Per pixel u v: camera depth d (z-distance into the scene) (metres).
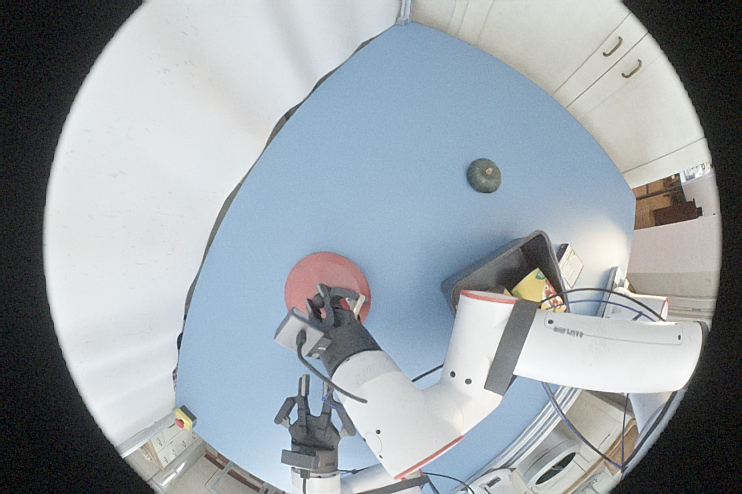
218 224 0.681
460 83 0.454
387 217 0.426
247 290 0.413
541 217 0.428
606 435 0.362
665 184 1.230
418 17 0.576
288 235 0.422
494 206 0.429
